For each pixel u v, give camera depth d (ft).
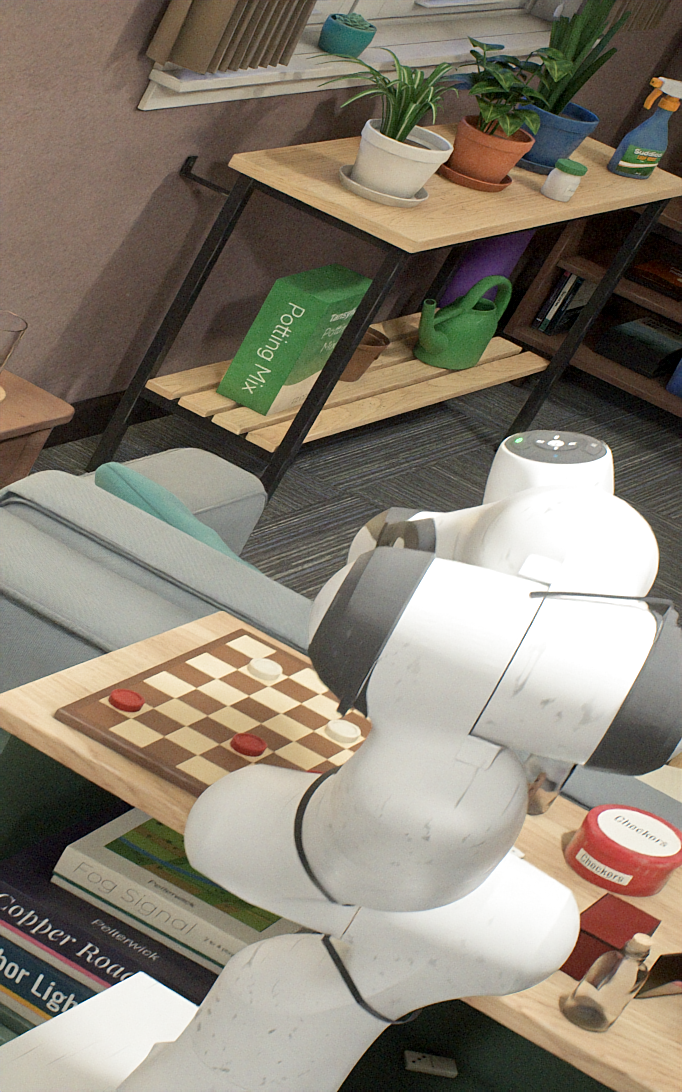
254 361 15.269
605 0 15.727
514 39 16.831
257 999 6.063
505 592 5.080
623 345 18.730
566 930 5.869
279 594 9.339
